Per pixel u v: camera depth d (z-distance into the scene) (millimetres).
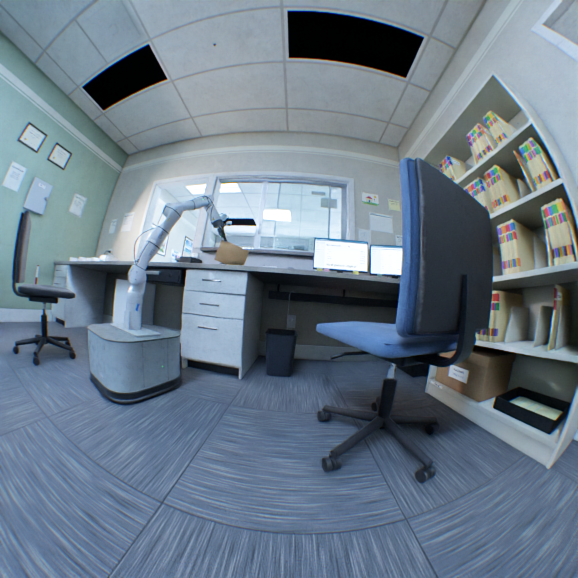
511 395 494
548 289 423
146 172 1996
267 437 609
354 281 1261
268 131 2008
